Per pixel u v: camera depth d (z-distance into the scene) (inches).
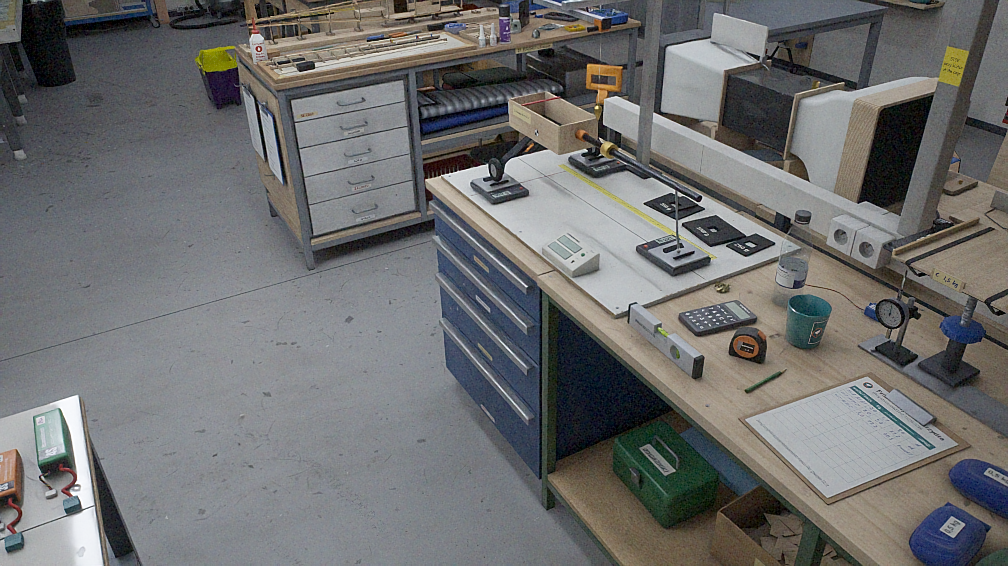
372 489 93.83
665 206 84.83
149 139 196.40
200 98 223.58
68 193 169.47
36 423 50.51
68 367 116.01
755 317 66.94
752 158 84.31
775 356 63.05
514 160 97.74
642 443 84.41
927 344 63.94
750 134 90.98
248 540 87.71
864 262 70.89
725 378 60.81
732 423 56.42
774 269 74.65
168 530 89.20
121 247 147.77
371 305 128.51
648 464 81.72
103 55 266.03
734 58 95.51
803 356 62.96
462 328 99.03
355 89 128.21
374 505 91.67
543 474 88.14
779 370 61.50
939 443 53.94
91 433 103.50
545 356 79.04
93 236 151.90
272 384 111.44
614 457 85.84
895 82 78.61
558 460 89.06
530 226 82.40
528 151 139.33
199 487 94.77
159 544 87.52
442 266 99.15
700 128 107.01
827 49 221.12
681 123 107.36
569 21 151.17
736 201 89.43
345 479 95.33
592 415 89.14
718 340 65.09
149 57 262.47
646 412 94.14
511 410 92.12
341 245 146.40
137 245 148.30
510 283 82.34
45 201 166.23
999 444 53.97
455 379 111.43
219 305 129.60
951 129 62.74
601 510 82.64
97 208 162.67
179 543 87.58
